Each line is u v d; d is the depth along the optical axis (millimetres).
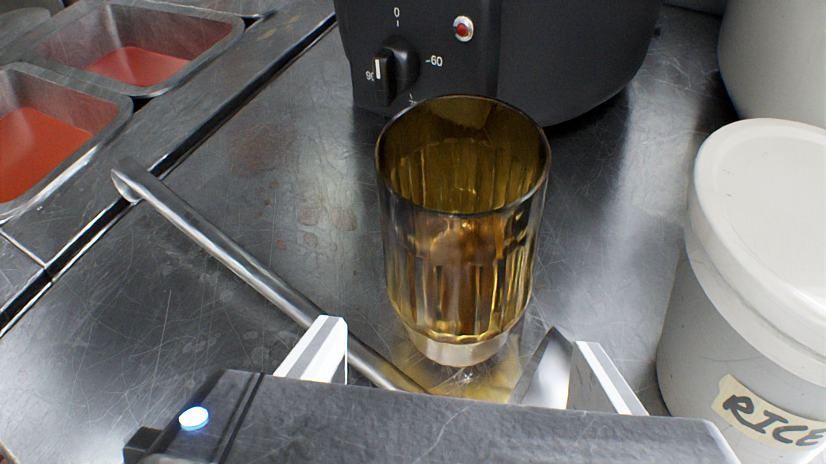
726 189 190
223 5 633
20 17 895
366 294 304
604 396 112
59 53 652
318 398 81
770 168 197
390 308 296
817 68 271
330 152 407
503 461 69
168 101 486
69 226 368
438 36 309
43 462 240
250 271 298
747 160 201
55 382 274
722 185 192
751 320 167
